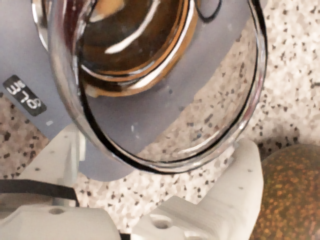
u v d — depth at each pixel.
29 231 0.152
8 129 0.329
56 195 0.183
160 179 0.357
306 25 0.352
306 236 0.301
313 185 0.308
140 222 0.156
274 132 0.365
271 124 0.363
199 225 0.159
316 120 0.369
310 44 0.356
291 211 0.306
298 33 0.352
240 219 0.185
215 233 0.158
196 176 0.361
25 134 0.332
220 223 0.163
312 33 0.354
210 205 0.187
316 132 0.371
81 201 0.349
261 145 0.365
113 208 0.355
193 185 0.362
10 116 0.328
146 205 0.359
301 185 0.309
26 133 0.332
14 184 0.180
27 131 0.332
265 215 0.313
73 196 0.187
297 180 0.311
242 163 0.208
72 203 0.348
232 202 0.190
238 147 0.217
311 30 0.353
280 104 0.361
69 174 0.211
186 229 0.156
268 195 0.316
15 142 0.332
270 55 0.352
